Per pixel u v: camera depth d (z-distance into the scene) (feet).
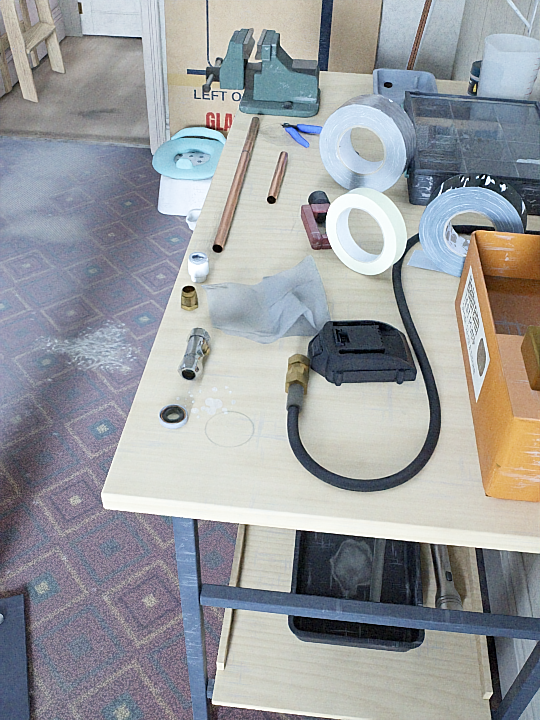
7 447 5.873
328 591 4.066
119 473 2.305
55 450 5.865
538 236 2.805
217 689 3.633
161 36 9.033
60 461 5.778
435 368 2.739
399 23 8.625
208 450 2.391
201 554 5.157
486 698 3.615
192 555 2.818
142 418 2.495
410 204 3.716
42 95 11.690
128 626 4.715
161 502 2.232
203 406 2.548
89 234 8.421
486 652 3.735
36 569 5.017
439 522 2.193
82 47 13.595
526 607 4.253
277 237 3.428
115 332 7.049
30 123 10.819
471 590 4.067
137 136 10.540
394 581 4.126
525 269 2.910
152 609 4.815
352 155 3.791
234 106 9.103
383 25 8.661
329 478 2.266
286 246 3.369
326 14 8.311
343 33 8.422
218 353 2.770
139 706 4.317
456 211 3.022
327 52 8.575
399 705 3.593
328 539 4.335
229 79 4.552
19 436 5.970
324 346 2.626
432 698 3.624
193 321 2.917
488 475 2.231
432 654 3.805
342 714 3.552
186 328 2.881
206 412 2.526
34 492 5.532
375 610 3.011
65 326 7.099
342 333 2.685
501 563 4.711
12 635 4.594
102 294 7.522
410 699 3.618
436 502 2.252
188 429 2.461
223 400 2.574
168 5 8.429
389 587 4.095
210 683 3.697
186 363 2.600
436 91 4.701
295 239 3.419
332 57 8.605
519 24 5.744
